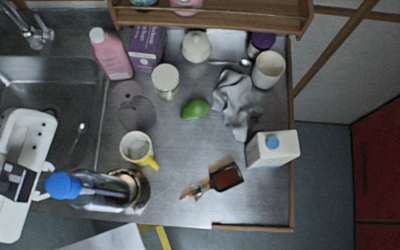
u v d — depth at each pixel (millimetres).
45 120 436
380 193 1384
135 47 798
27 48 940
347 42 955
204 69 918
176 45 938
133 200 709
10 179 352
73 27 959
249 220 811
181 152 857
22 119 410
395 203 1263
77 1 848
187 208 820
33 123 425
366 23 847
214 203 823
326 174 1745
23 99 1080
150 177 840
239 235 1667
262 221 810
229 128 873
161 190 832
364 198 1524
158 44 809
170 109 888
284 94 897
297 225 1677
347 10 797
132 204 706
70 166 1020
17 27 963
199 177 840
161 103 892
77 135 1036
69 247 850
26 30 856
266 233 1668
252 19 744
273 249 1646
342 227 1670
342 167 1754
